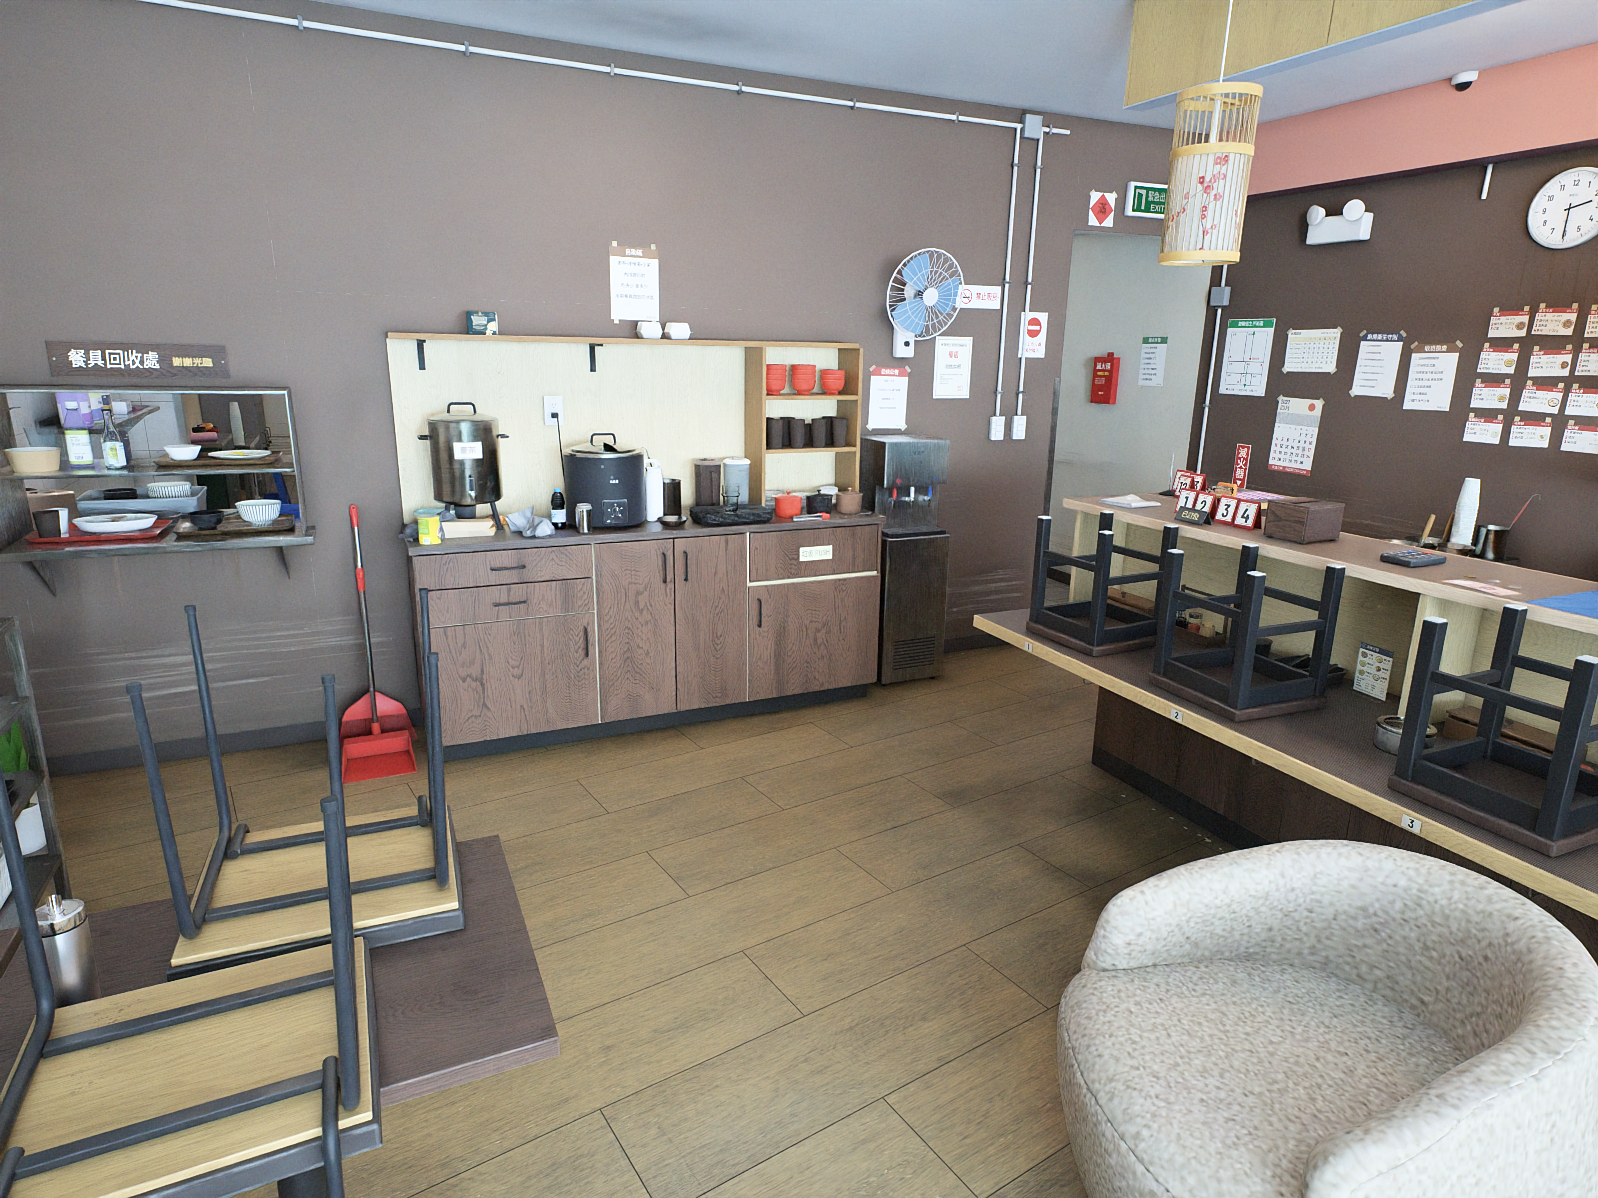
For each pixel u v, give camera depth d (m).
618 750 3.998
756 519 4.130
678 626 4.076
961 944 2.760
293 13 3.438
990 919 2.882
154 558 3.650
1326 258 4.903
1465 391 4.361
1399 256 4.574
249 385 3.643
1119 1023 1.804
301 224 3.592
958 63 3.988
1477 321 4.292
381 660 4.079
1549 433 4.078
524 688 3.858
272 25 3.422
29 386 3.337
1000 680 4.923
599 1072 2.260
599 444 3.949
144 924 1.544
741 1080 2.243
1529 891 1.929
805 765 3.891
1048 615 3.211
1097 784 3.782
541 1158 2.028
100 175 3.324
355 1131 1.114
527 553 3.733
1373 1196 1.353
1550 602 2.212
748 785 3.707
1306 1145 1.542
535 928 2.796
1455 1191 1.367
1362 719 2.573
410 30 3.593
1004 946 2.756
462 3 3.420
